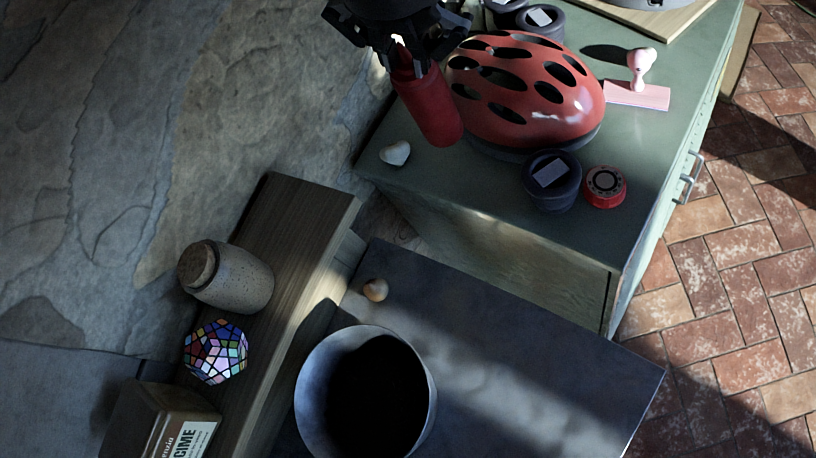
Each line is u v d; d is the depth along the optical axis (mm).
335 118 606
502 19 570
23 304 344
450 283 706
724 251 1356
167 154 414
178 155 426
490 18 616
